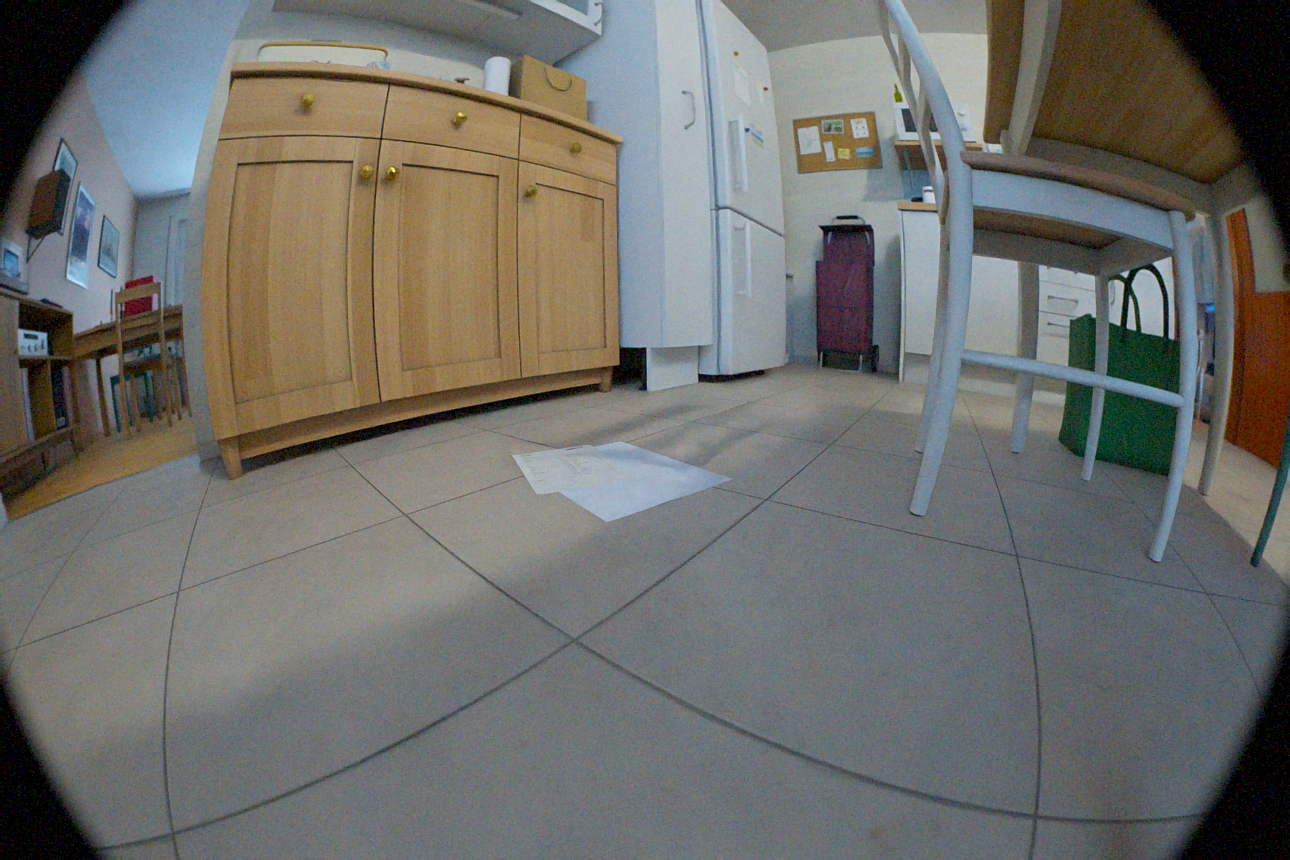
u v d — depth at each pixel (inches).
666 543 16.99
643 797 6.43
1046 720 5.48
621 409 44.91
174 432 47.02
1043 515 15.82
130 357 79.13
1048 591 10.17
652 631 11.73
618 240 53.47
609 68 46.39
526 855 4.96
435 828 5.16
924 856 3.83
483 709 8.55
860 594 12.59
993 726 6.13
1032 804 3.65
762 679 9.54
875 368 88.21
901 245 65.07
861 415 41.10
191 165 67.88
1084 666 6.35
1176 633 4.76
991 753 5.45
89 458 30.05
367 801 5.30
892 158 75.54
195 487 21.36
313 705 7.38
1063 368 11.96
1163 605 6.29
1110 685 5.15
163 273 86.77
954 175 12.87
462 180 34.21
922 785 5.44
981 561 13.16
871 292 81.37
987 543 14.37
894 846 4.31
